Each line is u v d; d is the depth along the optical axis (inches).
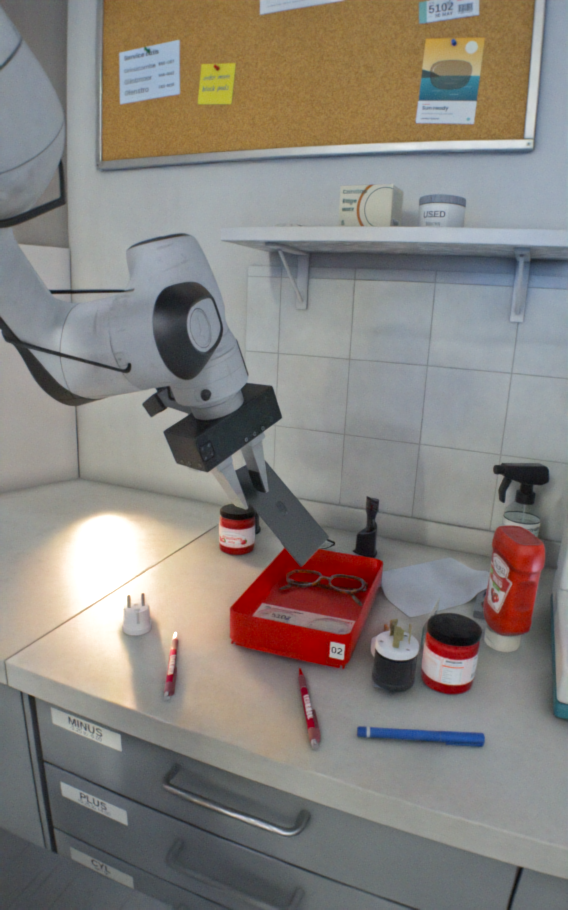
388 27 37.08
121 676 26.78
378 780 21.37
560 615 28.81
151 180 46.69
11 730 29.06
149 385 21.30
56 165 14.98
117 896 18.54
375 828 22.15
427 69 36.83
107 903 18.24
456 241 32.26
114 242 49.31
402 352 42.01
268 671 27.87
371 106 38.72
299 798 23.23
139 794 26.97
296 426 46.46
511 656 29.92
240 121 42.34
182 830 26.45
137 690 25.86
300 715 24.85
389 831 21.93
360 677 27.73
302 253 41.57
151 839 27.50
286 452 47.31
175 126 44.33
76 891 18.56
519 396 39.66
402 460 43.83
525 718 25.09
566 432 39.02
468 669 26.31
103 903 18.23
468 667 26.27
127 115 45.64
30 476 52.85
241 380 25.41
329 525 46.99
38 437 52.66
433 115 37.39
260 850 24.83
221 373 24.49
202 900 27.25
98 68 45.43
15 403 50.42
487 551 42.61
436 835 20.22
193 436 24.80
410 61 37.11
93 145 47.97
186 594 34.95
